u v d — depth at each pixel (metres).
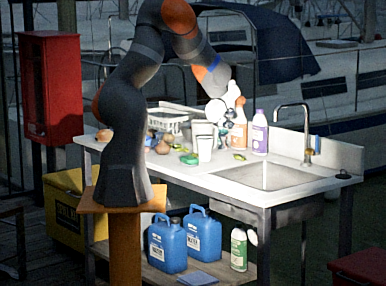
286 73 8.575
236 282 3.814
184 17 2.963
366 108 8.973
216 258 4.066
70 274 4.642
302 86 8.709
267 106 8.215
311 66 8.839
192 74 9.653
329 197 8.384
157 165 3.596
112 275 3.063
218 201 3.433
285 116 8.388
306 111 3.509
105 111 2.888
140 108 2.873
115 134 2.895
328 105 8.947
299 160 3.666
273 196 3.112
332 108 8.948
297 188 3.219
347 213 3.428
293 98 8.631
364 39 10.832
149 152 3.838
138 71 2.943
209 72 3.257
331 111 8.808
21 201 6.052
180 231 3.890
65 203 4.754
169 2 2.962
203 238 4.014
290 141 3.701
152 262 3.995
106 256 4.150
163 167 3.560
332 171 3.473
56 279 4.573
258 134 3.736
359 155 3.380
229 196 3.263
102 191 2.964
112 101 2.867
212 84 3.284
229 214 3.386
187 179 3.421
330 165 3.522
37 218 5.653
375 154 9.253
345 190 3.409
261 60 7.819
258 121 3.726
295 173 3.519
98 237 4.547
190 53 3.136
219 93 3.350
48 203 4.936
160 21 2.990
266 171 3.670
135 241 3.029
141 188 2.964
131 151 2.910
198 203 7.976
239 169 3.578
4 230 5.411
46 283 4.519
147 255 4.156
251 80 8.812
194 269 3.964
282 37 8.482
